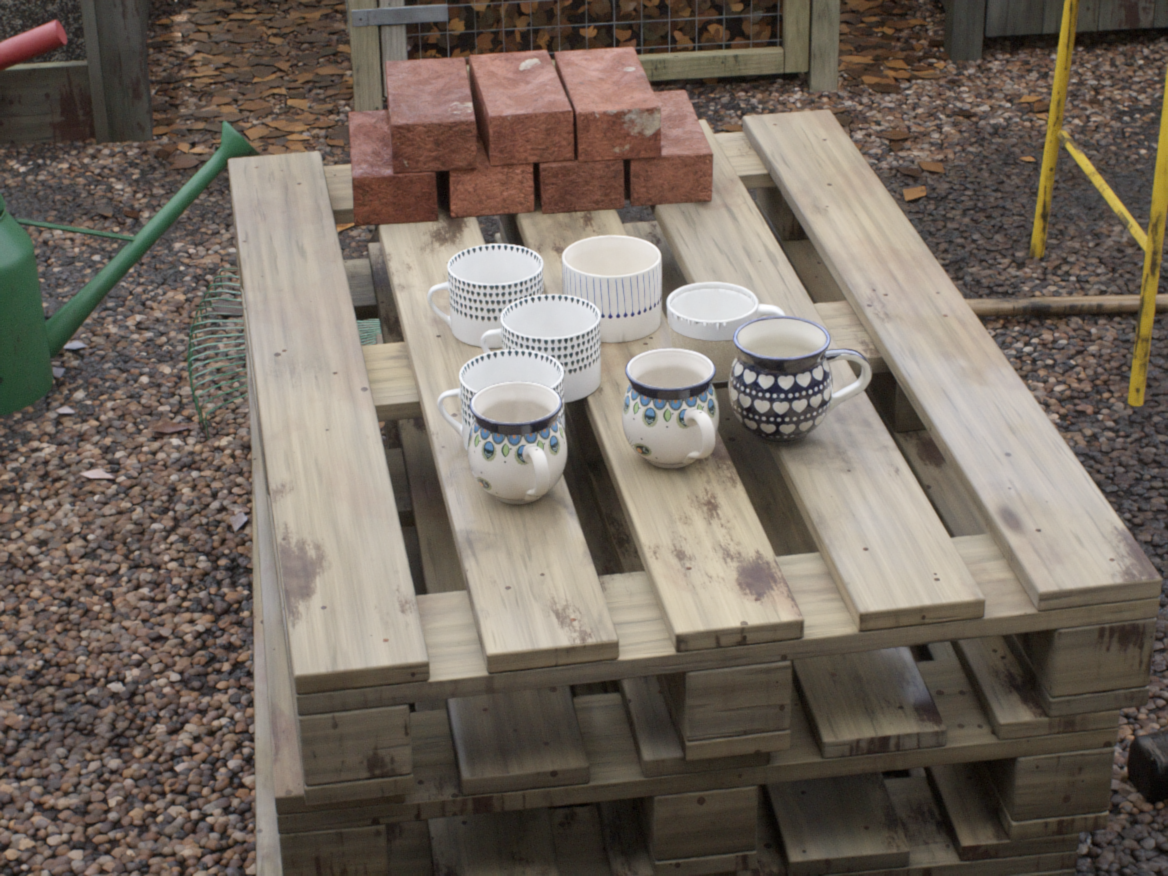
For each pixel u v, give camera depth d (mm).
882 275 2882
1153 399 3509
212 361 3660
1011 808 2410
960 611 2279
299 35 4876
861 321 2818
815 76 4555
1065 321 3732
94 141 4414
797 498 2462
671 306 2666
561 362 2595
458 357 2718
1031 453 2511
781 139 3247
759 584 2305
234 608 3074
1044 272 3888
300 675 2190
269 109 4528
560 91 3052
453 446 2544
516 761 2314
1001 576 2351
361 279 3285
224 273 3925
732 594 2291
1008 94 4542
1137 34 4815
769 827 2488
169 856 2656
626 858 2414
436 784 2321
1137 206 4094
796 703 2425
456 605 2324
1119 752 2782
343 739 2229
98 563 3171
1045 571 2316
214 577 3141
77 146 4397
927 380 2653
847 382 2652
